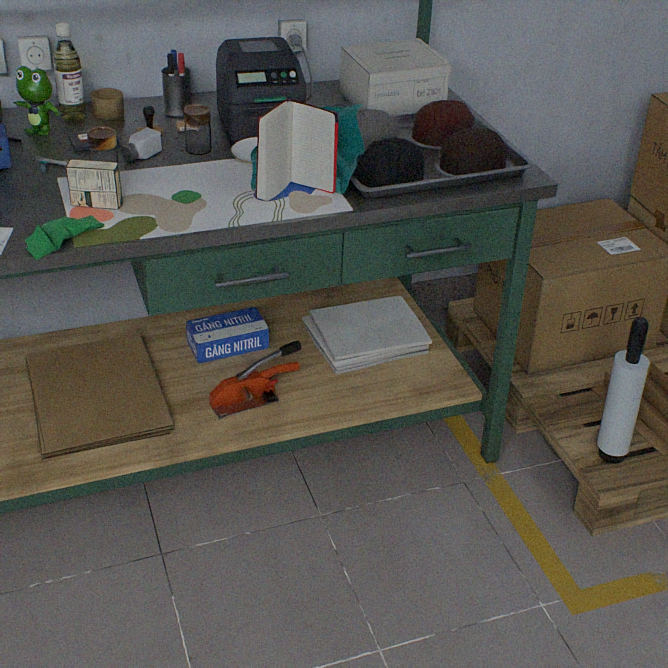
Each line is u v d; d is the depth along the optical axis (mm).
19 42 2492
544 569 2480
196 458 2510
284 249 2217
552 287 2771
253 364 2653
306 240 2225
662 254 2870
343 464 2762
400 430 2891
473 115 2565
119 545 2491
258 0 2679
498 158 2363
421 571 2458
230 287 2218
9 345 2845
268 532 2543
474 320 3162
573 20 3043
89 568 2428
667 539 2585
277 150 2196
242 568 2443
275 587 2399
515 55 3032
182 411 2632
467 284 3404
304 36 2733
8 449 2489
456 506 2646
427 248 2352
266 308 3052
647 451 2862
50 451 2454
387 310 2960
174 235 2086
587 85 3176
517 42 3013
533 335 2838
